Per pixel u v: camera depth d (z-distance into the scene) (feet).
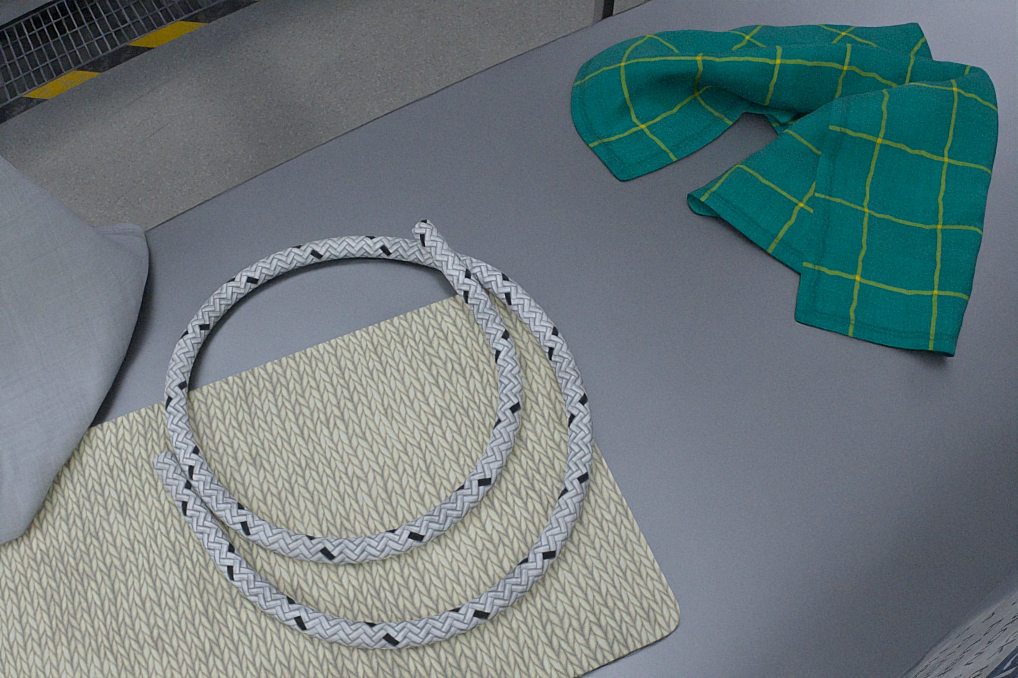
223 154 5.361
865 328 1.426
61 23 6.395
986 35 1.822
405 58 5.772
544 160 1.604
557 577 1.215
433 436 1.321
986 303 1.458
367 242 1.470
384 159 1.605
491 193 1.566
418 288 1.467
